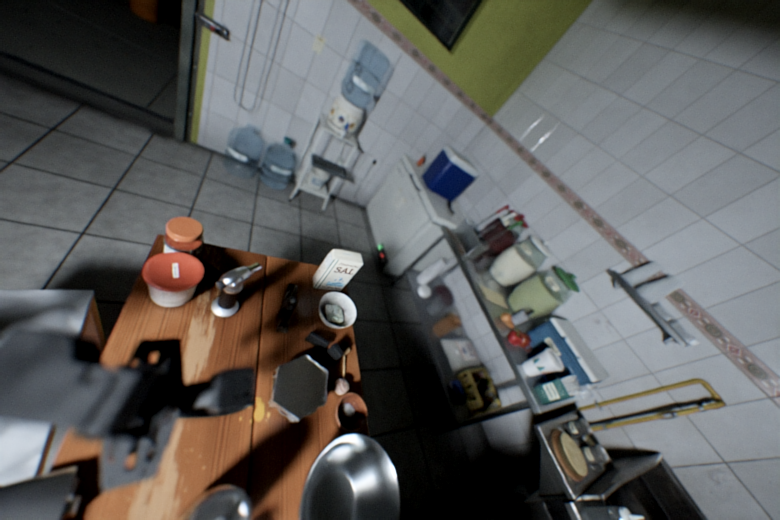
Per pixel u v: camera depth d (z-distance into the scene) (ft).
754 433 3.644
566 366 4.767
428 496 4.958
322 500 1.623
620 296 5.115
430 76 7.296
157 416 0.796
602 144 5.902
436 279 8.627
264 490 1.508
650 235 4.937
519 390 6.290
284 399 1.686
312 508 1.573
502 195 7.791
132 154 5.896
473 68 7.395
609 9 6.368
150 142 6.397
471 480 5.687
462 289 8.301
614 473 3.910
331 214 8.911
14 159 4.494
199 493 1.360
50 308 1.871
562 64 7.075
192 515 1.041
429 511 4.802
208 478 1.412
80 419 0.616
